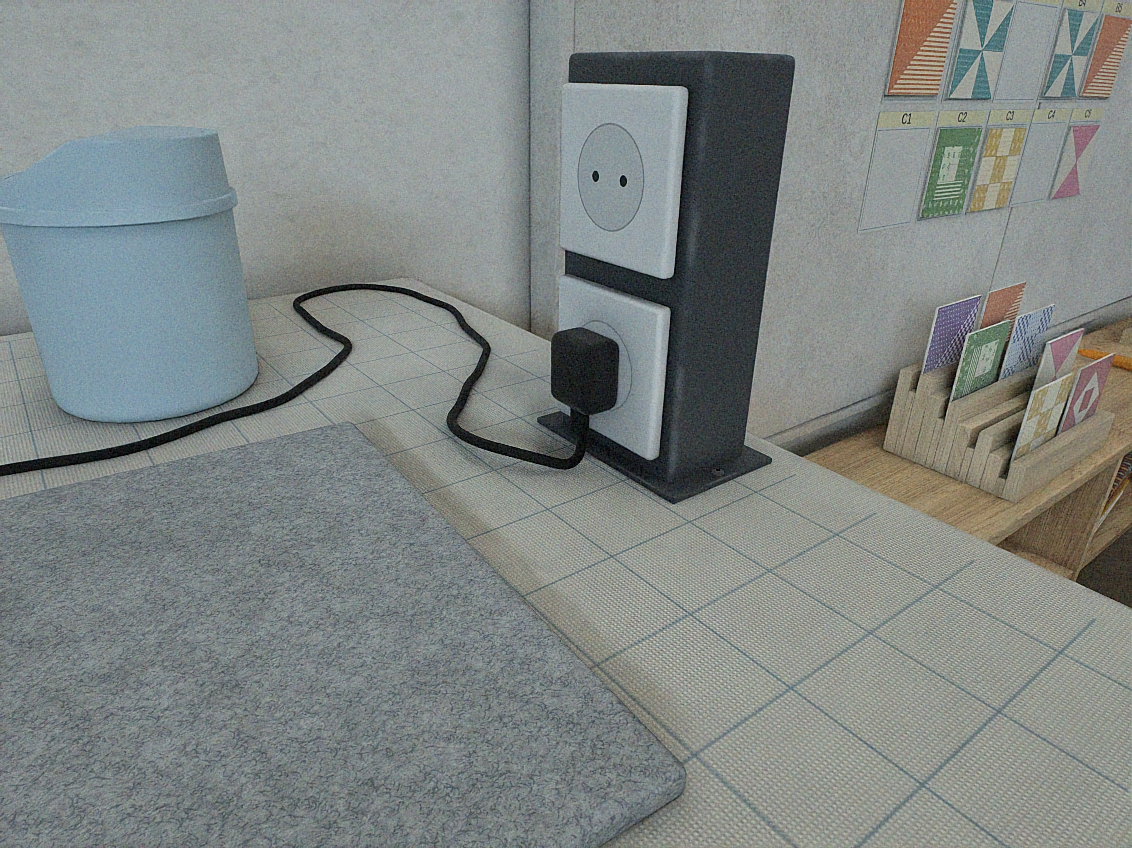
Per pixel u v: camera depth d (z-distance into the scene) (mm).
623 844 216
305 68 711
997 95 1393
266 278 758
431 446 443
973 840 219
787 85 345
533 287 953
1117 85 1696
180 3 635
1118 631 304
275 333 627
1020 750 249
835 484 411
